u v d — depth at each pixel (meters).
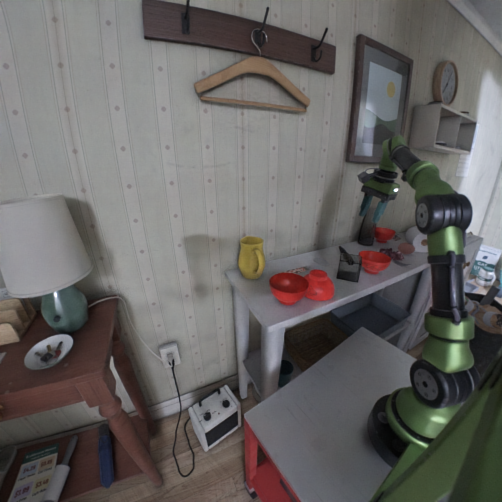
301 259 0.929
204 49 0.568
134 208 0.642
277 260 0.924
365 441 0.412
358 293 0.679
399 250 0.948
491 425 0.079
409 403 0.349
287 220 0.908
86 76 0.478
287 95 0.720
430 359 0.323
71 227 0.465
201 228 0.758
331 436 0.430
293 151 0.807
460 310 0.307
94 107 0.511
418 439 0.329
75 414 0.788
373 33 0.770
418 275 1.148
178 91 0.582
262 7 0.583
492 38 1.124
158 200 0.665
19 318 0.489
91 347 0.473
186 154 0.653
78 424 0.811
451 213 0.316
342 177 0.959
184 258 0.769
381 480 0.340
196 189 0.704
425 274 1.036
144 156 0.605
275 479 0.614
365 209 0.680
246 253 0.736
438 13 0.878
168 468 0.785
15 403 0.387
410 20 0.822
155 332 0.822
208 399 0.898
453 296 0.308
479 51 1.130
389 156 0.530
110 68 0.494
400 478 0.210
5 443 0.689
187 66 0.567
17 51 0.396
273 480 0.611
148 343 0.825
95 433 0.766
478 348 0.862
